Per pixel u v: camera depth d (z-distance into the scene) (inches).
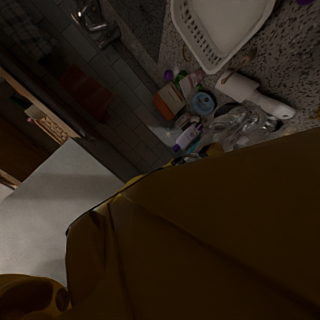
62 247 14.33
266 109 9.56
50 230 13.75
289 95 8.60
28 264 13.88
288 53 7.12
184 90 11.88
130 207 2.17
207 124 20.16
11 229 12.94
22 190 12.54
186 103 20.27
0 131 17.61
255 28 6.17
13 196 12.47
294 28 6.29
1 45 18.14
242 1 6.87
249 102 11.37
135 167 25.96
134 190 2.93
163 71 18.39
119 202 3.17
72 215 13.95
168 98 18.78
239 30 7.92
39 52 17.18
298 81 7.69
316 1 5.31
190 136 22.82
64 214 13.76
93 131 21.76
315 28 5.83
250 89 9.24
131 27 16.99
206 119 19.05
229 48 9.14
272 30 6.92
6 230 12.86
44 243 13.85
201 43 9.72
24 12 16.43
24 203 12.77
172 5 8.45
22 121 21.15
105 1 16.45
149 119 24.90
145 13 17.01
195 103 17.52
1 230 12.76
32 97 13.29
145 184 2.72
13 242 13.19
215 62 9.98
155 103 21.57
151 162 26.49
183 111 23.37
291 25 6.29
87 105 19.33
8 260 13.39
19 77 13.34
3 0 15.67
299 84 7.76
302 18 5.89
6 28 16.33
